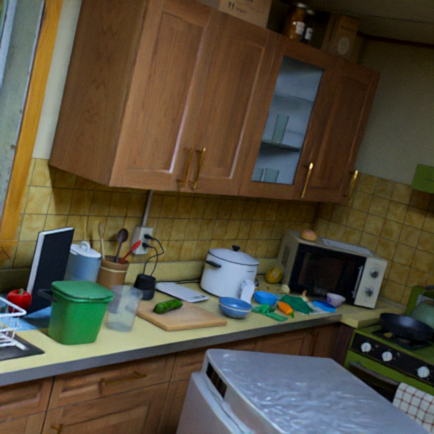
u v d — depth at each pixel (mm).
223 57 3035
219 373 2469
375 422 2362
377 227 4433
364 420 2355
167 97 2852
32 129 2819
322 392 2503
